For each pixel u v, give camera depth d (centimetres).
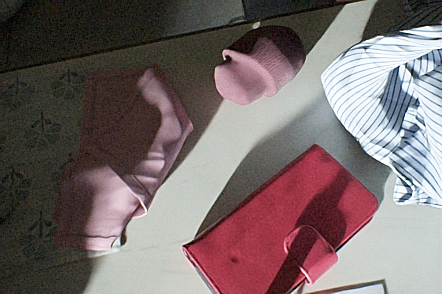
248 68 44.0
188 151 44.9
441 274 38.4
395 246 39.7
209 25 149.5
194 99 47.9
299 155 43.0
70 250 40.4
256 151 44.7
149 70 47.6
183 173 43.8
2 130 46.7
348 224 38.4
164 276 39.1
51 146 45.5
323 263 36.7
